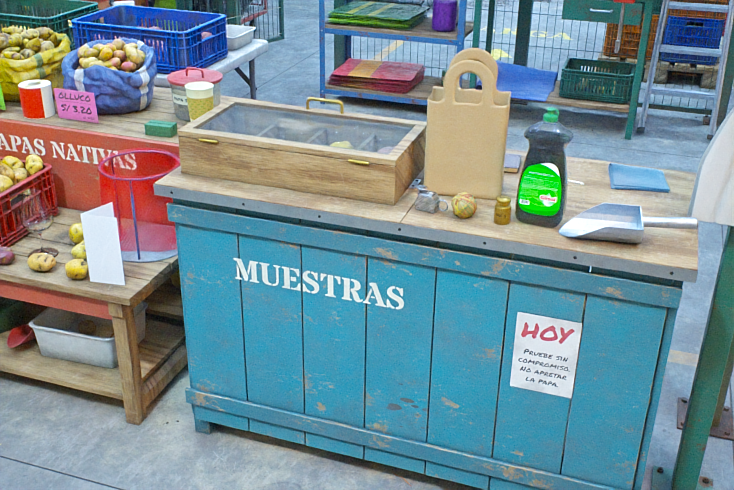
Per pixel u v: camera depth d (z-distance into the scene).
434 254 2.009
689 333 3.105
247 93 5.656
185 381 2.802
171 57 3.316
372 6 5.407
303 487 2.371
